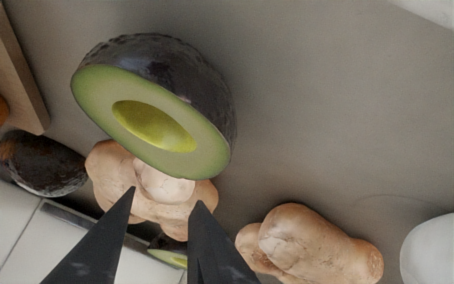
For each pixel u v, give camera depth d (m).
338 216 0.277
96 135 0.305
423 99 0.162
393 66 0.153
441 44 0.138
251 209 0.321
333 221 0.286
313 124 0.201
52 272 0.104
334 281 0.275
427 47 0.141
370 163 0.211
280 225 0.260
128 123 0.192
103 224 0.123
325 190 0.253
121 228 0.125
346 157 0.215
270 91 0.191
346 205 0.259
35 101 0.269
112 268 0.111
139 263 0.450
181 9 0.167
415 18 0.134
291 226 0.258
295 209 0.267
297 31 0.155
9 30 0.214
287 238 0.258
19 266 0.426
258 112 0.208
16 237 0.436
